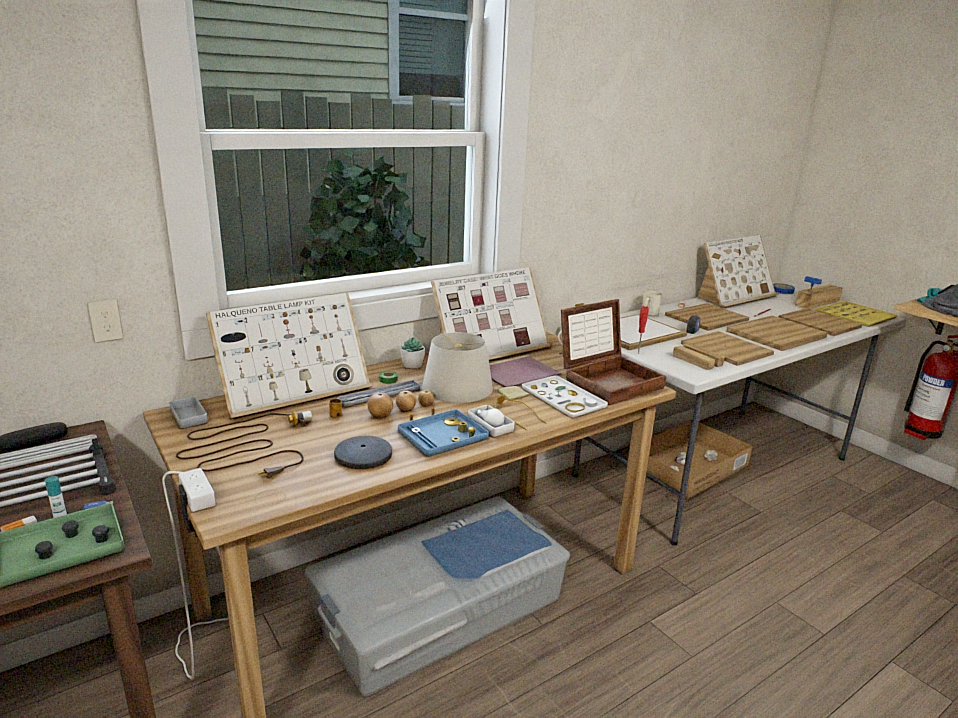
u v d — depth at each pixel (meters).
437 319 2.442
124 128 1.690
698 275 3.244
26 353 1.729
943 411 2.976
